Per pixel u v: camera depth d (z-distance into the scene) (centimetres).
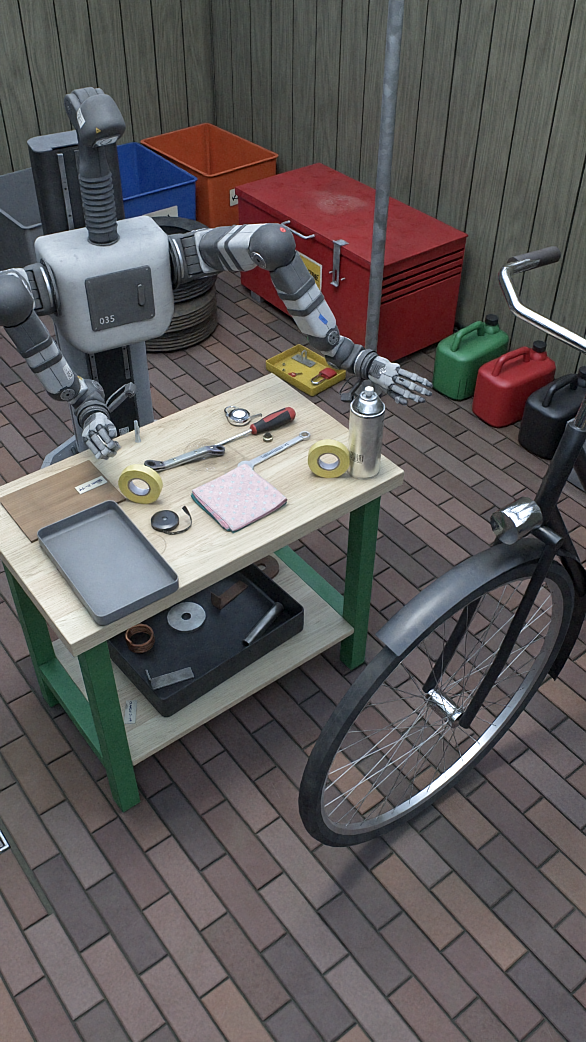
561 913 177.0
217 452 183.8
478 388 293.4
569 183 273.2
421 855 186.2
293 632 207.4
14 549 164.1
